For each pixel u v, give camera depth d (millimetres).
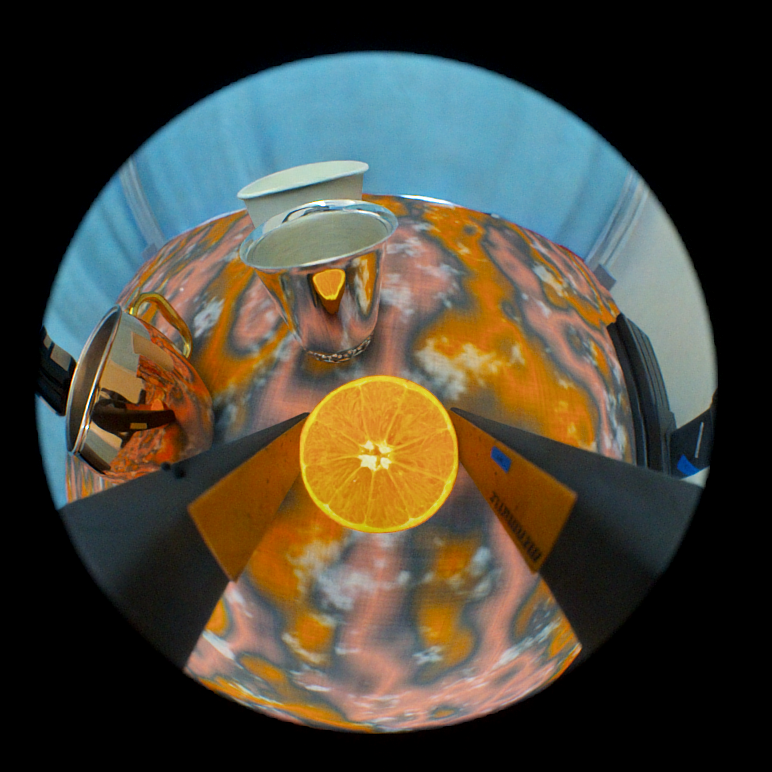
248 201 89
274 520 107
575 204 167
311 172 123
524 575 89
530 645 51
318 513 111
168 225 275
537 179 168
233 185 236
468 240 220
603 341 171
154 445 60
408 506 86
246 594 83
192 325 165
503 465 56
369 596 90
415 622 81
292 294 82
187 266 217
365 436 97
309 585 92
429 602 88
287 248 105
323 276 74
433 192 272
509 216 271
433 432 98
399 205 260
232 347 153
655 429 87
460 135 146
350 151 209
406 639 74
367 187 275
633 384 132
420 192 277
